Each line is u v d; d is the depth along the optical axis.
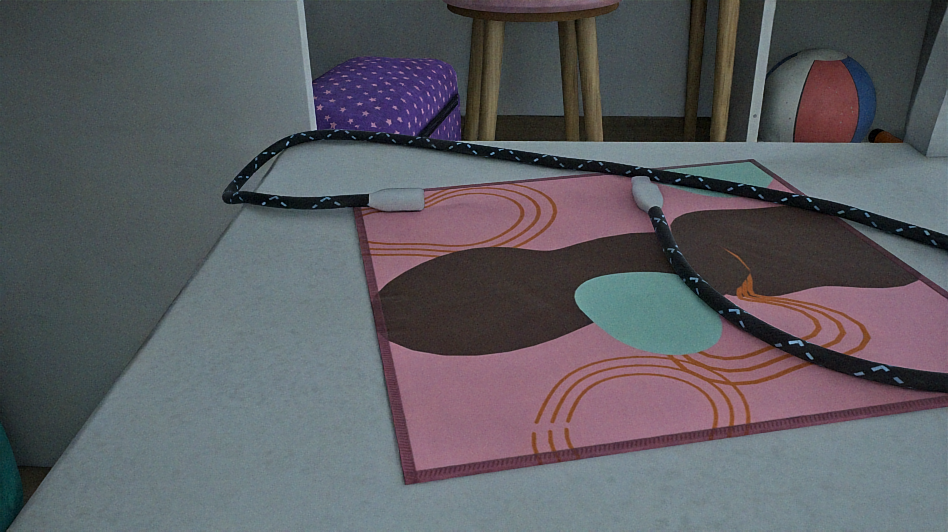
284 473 0.286
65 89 0.769
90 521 0.268
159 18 0.732
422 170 0.539
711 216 0.463
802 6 1.713
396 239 0.445
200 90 0.757
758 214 0.464
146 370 0.343
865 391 0.319
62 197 0.819
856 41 1.733
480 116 1.397
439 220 0.465
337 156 0.565
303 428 0.308
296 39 0.729
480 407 0.314
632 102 1.859
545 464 0.288
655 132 1.872
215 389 0.330
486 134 1.401
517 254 0.426
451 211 0.476
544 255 0.425
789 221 0.455
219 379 0.336
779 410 0.309
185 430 0.308
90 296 0.866
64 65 0.759
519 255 0.425
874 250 0.423
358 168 0.544
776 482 0.278
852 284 0.392
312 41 1.864
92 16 0.737
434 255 0.427
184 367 0.344
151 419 0.314
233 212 0.809
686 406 0.312
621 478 0.281
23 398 0.934
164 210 0.815
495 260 0.421
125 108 0.772
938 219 0.458
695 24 1.708
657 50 1.804
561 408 0.312
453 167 0.543
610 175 0.520
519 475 0.283
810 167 0.530
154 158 0.791
